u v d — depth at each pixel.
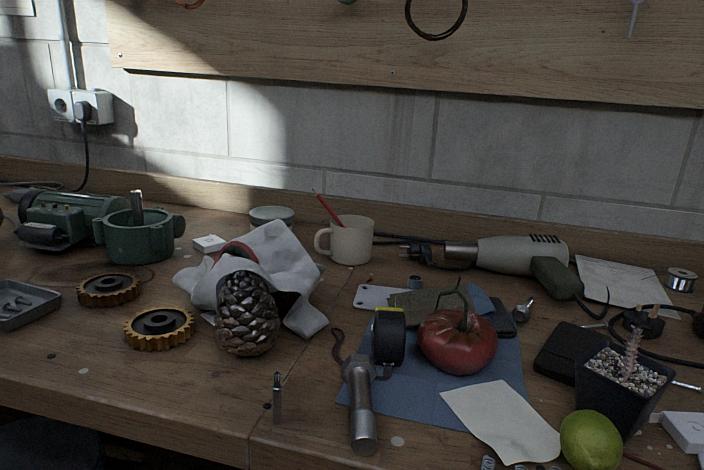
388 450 0.496
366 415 0.502
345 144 1.127
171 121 1.225
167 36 1.125
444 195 1.107
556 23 0.920
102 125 1.280
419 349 0.670
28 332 0.660
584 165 1.013
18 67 1.286
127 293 0.749
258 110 1.154
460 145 1.064
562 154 1.017
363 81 1.046
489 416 0.549
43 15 1.216
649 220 1.015
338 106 1.102
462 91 1.002
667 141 0.961
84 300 0.735
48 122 1.319
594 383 0.523
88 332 0.668
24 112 1.329
